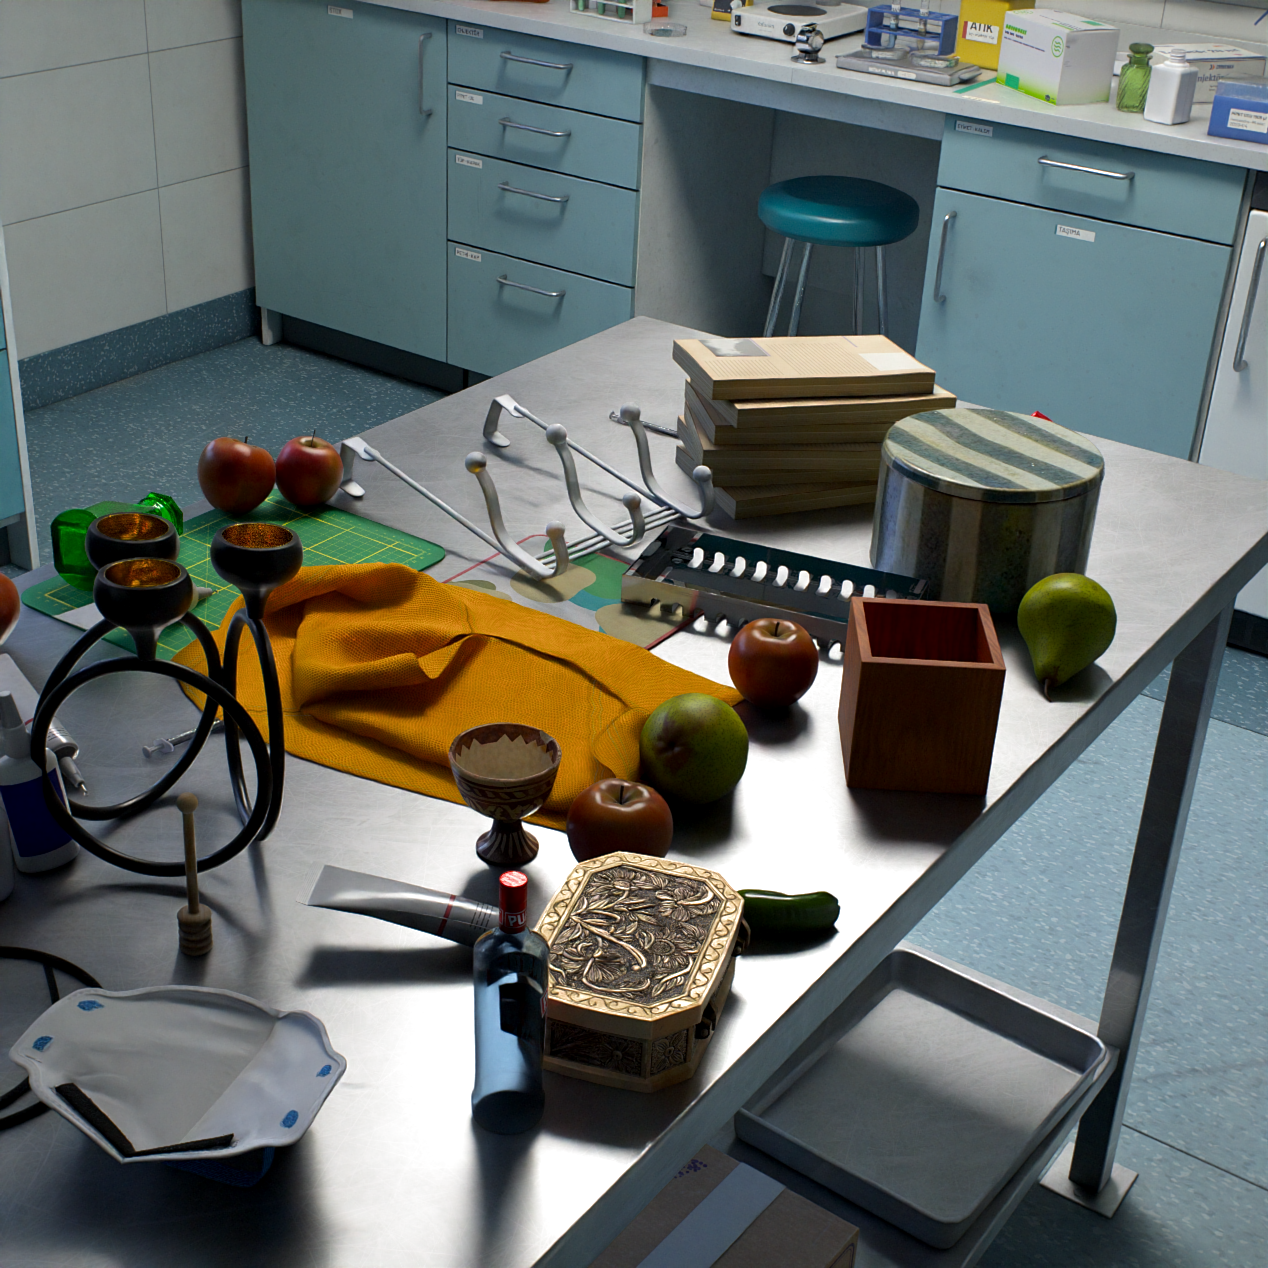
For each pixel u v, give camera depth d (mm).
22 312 4179
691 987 1071
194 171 4468
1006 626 1598
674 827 1306
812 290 4455
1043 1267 2174
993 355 3584
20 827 1205
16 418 3436
